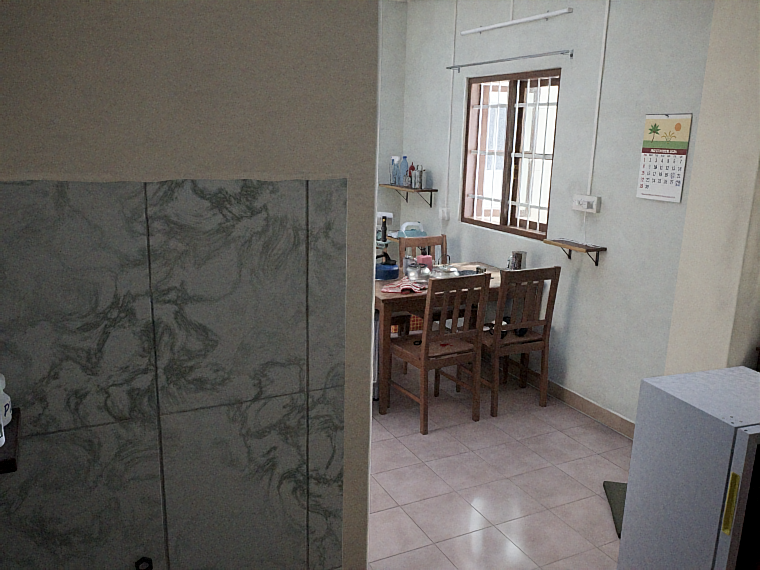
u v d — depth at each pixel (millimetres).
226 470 879
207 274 808
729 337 3132
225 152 788
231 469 882
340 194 864
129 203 749
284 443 909
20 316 724
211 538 891
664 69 3333
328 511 968
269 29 779
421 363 3652
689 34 3188
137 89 729
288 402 898
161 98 742
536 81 4346
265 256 836
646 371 3599
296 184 834
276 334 867
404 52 5666
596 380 3947
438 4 5150
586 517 2948
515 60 4372
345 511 987
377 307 3901
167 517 856
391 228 5995
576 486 3207
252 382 867
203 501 874
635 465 2350
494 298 4161
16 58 672
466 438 3684
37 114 691
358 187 877
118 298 767
